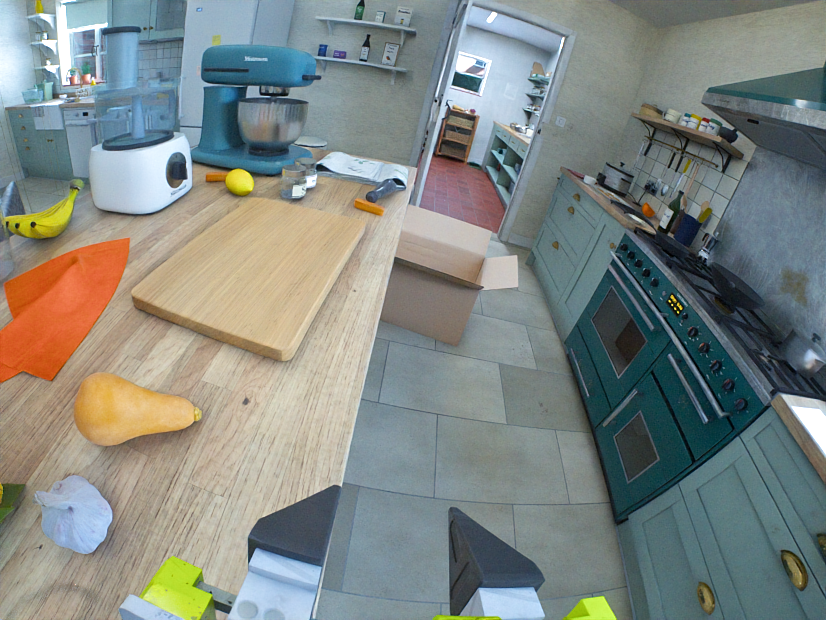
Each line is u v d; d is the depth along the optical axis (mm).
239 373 326
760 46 928
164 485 206
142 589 135
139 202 499
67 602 104
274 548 83
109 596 121
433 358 1706
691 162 1572
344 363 376
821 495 348
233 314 362
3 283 285
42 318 262
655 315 1154
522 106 5157
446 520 1037
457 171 5038
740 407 636
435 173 4617
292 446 278
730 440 662
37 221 340
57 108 1845
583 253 1892
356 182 872
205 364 320
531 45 4483
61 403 214
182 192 603
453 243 1915
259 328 356
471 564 100
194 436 253
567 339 1857
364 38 2192
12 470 146
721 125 1226
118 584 130
